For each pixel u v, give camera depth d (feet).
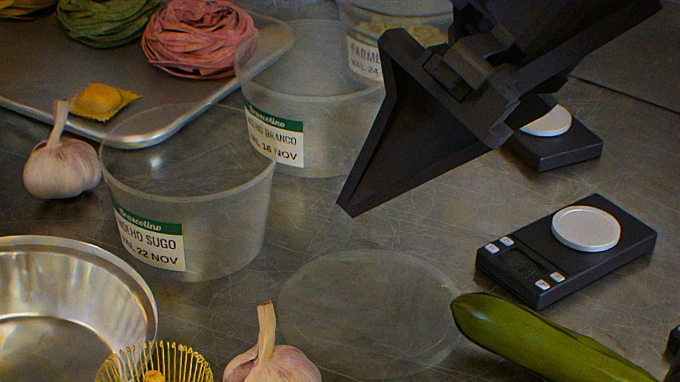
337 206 2.933
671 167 3.124
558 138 3.113
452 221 2.905
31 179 2.829
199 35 3.257
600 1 1.582
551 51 1.605
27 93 3.283
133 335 2.453
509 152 3.138
